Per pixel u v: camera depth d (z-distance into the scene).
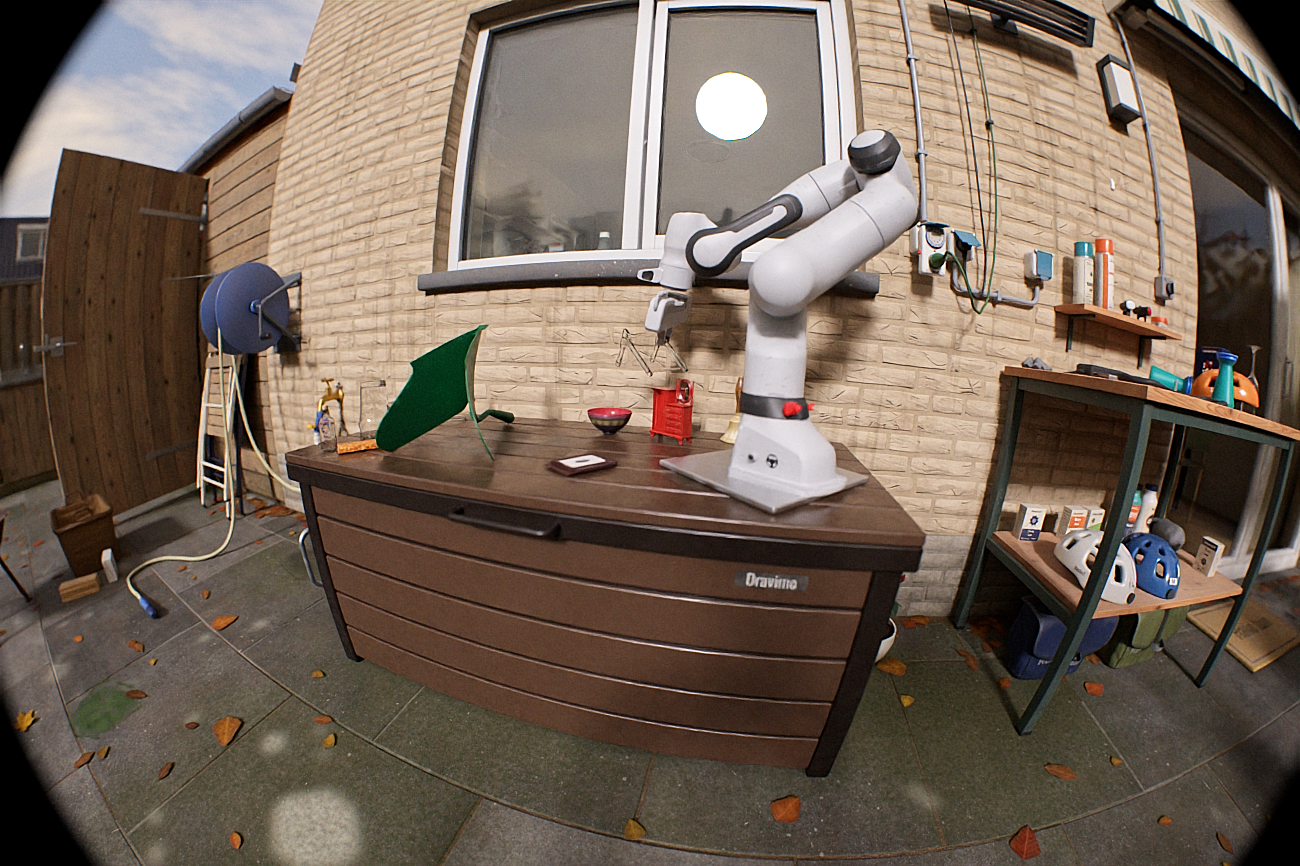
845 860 0.496
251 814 0.376
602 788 0.675
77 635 0.439
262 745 0.537
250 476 1.769
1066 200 0.862
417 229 1.268
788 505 0.614
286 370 1.534
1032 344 0.998
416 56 1.111
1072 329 0.941
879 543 0.549
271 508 1.680
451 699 0.851
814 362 1.144
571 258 1.285
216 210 1.470
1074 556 0.738
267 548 1.325
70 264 0.647
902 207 0.593
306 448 0.790
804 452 0.662
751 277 0.633
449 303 1.303
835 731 0.656
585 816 0.606
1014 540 0.999
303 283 1.418
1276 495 0.400
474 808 0.582
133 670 0.498
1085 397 0.682
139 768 0.289
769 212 0.753
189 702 0.530
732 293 1.143
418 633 0.795
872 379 1.122
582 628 0.706
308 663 0.830
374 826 0.477
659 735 0.730
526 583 0.698
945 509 1.155
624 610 0.672
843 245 0.623
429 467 0.729
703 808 0.638
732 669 0.663
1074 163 0.819
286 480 1.684
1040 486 1.076
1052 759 0.580
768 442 0.700
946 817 0.535
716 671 0.669
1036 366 0.883
